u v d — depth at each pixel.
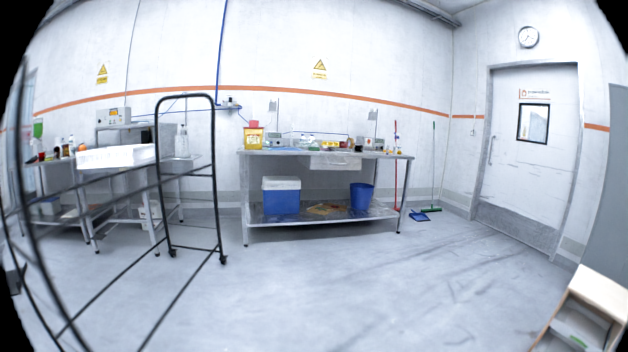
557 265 1.505
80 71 1.442
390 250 1.991
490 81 2.309
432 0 2.386
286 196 2.097
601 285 0.493
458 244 2.111
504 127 2.292
